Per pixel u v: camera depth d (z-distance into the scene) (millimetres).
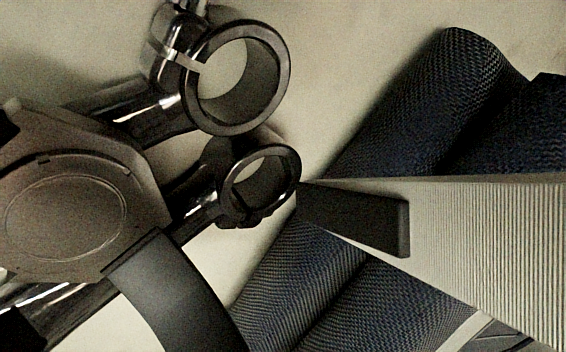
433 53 124
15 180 65
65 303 111
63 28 82
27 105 61
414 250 51
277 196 123
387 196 55
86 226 79
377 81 133
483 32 141
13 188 66
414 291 114
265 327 155
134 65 93
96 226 80
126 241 87
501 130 103
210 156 114
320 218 71
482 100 116
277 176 125
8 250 74
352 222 61
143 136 88
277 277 148
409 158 121
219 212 115
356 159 132
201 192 111
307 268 140
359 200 59
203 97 107
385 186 55
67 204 73
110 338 161
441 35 127
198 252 150
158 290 94
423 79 122
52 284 108
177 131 92
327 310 153
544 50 166
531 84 104
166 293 94
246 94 103
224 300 181
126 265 93
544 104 98
